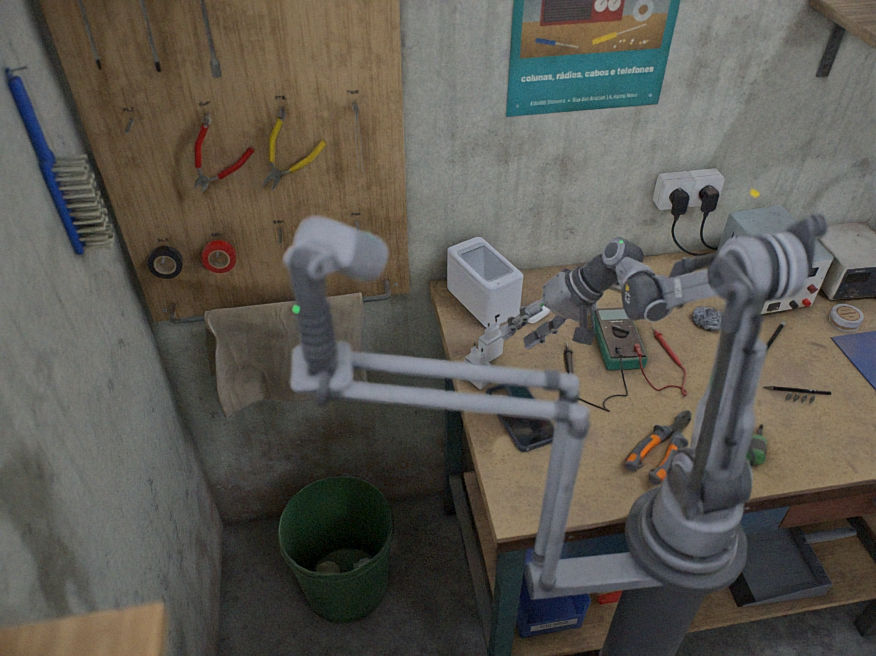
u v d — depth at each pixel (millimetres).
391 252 1529
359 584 1742
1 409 863
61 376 1055
